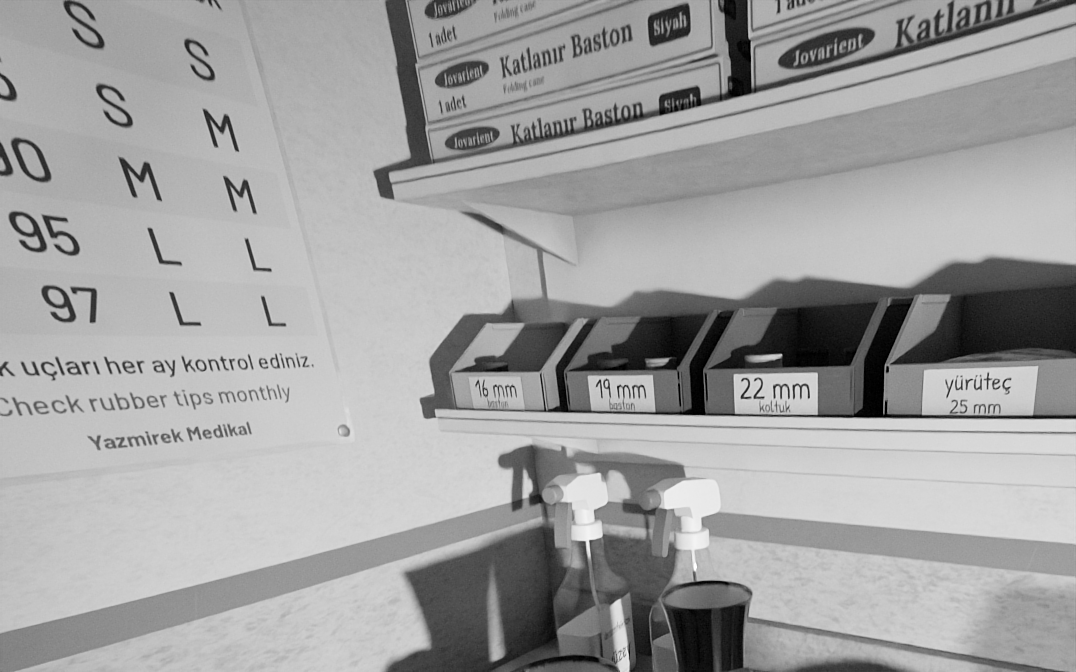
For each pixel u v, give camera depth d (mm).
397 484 822
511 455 949
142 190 610
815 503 785
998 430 487
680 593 744
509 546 967
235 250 663
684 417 610
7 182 554
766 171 634
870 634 797
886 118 496
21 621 591
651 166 592
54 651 608
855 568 783
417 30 685
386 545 821
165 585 658
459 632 919
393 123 772
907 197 639
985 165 603
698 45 554
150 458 631
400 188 696
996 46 432
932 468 695
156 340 625
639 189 682
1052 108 511
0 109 550
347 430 756
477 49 655
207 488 674
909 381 516
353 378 767
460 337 864
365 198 757
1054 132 575
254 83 664
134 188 606
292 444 726
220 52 643
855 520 766
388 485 814
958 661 736
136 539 638
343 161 736
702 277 759
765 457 783
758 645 858
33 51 561
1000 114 512
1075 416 469
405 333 807
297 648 757
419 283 814
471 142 684
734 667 711
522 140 656
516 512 968
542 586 1026
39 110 564
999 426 485
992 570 709
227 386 669
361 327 767
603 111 610
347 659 802
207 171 642
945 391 505
